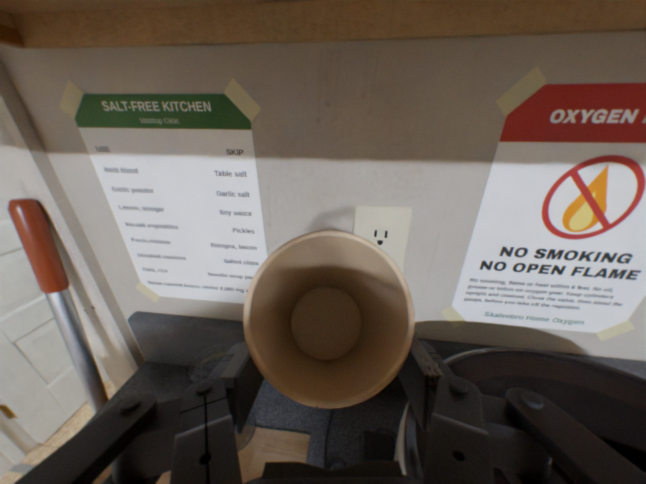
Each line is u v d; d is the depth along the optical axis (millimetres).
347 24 214
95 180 319
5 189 327
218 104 260
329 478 52
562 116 229
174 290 385
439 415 61
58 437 1132
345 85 239
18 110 283
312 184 286
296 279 151
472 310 334
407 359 104
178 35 233
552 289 306
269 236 323
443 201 276
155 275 376
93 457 56
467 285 318
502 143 244
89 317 414
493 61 218
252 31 224
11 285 968
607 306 307
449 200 275
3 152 297
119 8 228
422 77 229
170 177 303
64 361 1161
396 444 218
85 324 431
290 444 324
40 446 1100
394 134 253
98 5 223
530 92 224
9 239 953
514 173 254
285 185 290
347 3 208
